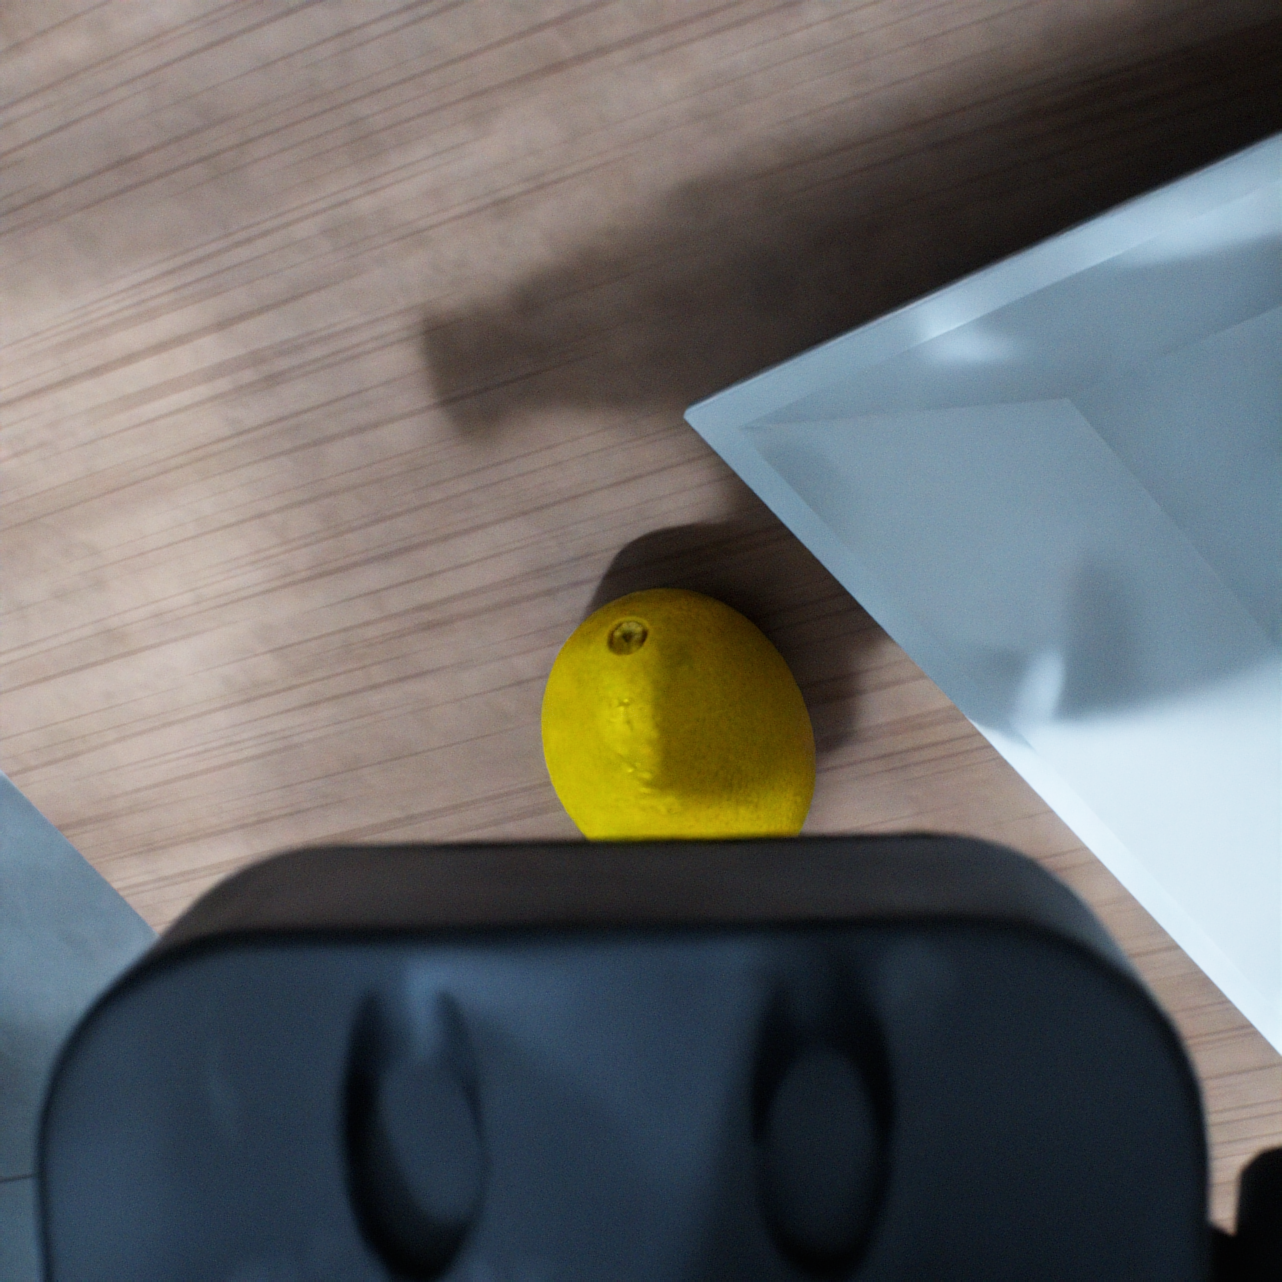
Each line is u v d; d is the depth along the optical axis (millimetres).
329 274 322
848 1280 126
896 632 316
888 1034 126
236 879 145
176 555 358
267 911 130
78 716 383
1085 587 317
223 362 334
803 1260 128
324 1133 126
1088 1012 125
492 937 126
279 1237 127
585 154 304
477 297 320
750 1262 127
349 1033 126
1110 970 125
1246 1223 156
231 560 356
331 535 350
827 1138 128
